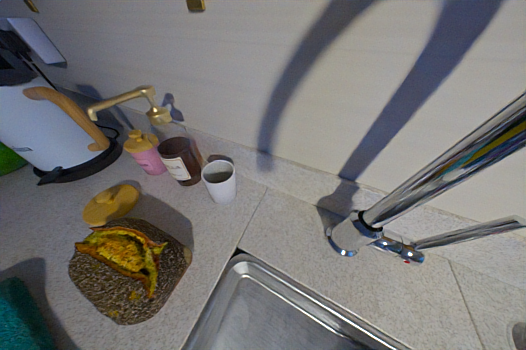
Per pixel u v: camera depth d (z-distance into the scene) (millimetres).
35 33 328
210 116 271
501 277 200
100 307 149
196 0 154
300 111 187
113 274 162
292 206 284
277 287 250
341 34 126
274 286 260
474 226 129
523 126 74
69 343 160
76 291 190
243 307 282
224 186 236
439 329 171
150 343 161
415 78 124
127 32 230
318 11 124
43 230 245
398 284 201
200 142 325
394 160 174
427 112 134
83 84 430
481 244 182
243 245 233
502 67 102
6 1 328
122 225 202
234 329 262
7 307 162
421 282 203
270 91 188
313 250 229
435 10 99
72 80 447
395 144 163
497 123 81
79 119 257
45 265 210
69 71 415
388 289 197
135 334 165
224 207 280
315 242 238
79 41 302
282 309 281
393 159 174
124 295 151
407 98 134
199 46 192
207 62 202
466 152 93
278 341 252
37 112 250
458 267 216
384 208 151
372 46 123
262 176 302
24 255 218
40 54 342
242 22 153
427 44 110
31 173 334
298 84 168
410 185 126
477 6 92
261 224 258
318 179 236
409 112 140
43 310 177
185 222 258
